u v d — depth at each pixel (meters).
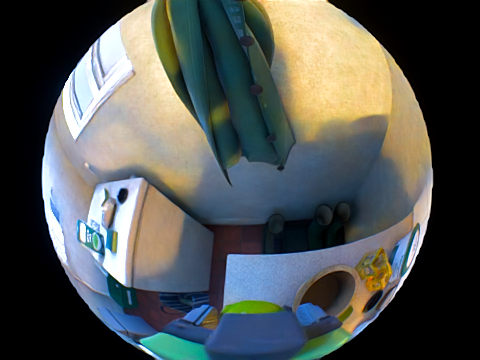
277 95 0.244
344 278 0.179
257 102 0.238
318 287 0.222
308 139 0.518
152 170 0.752
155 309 0.950
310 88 0.356
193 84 0.199
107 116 0.435
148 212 0.622
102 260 0.432
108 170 0.789
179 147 0.603
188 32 0.125
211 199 0.966
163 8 0.058
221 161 0.330
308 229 1.096
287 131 0.363
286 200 0.912
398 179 0.321
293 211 1.046
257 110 0.249
